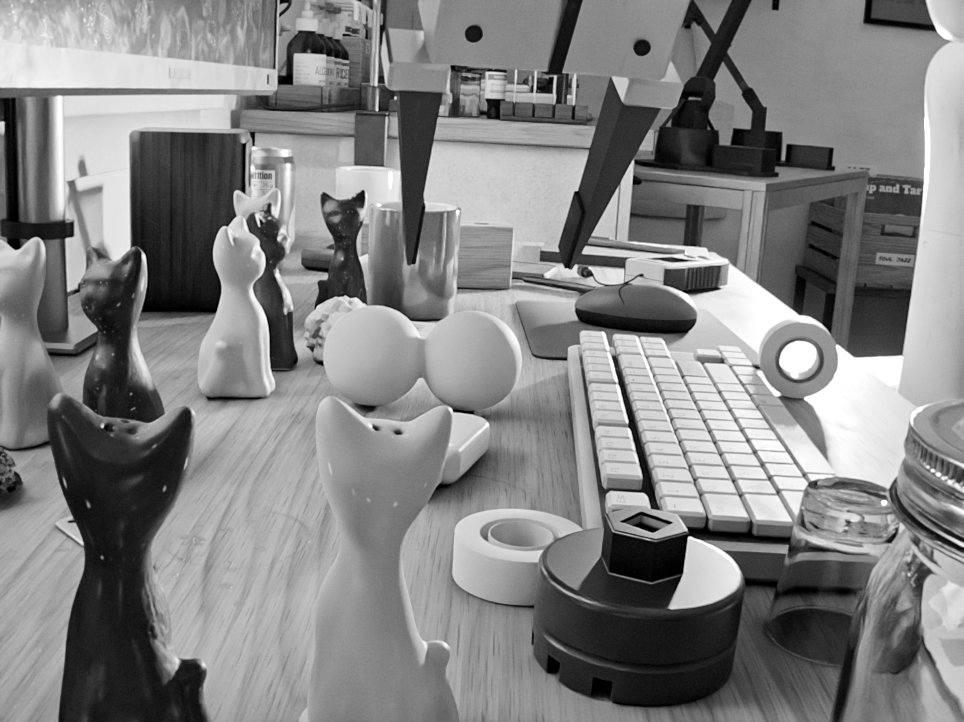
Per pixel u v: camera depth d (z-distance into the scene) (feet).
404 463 0.944
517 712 1.126
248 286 2.182
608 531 1.217
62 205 2.546
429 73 1.225
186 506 1.637
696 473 1.617
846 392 2.507
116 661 0.904
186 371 2.404
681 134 6.968
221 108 4.537
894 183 10.510
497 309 3.278
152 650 0.923
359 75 6.461
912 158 11.149
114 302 1.695
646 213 11.349
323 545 1.526
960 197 2.617
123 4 1.609
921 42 10.848
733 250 11.481
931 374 2.740
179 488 0.915
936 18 2.452
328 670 0.980
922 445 0.641
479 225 3.546
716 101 11.021
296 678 1.170
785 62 10.974
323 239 4.601
